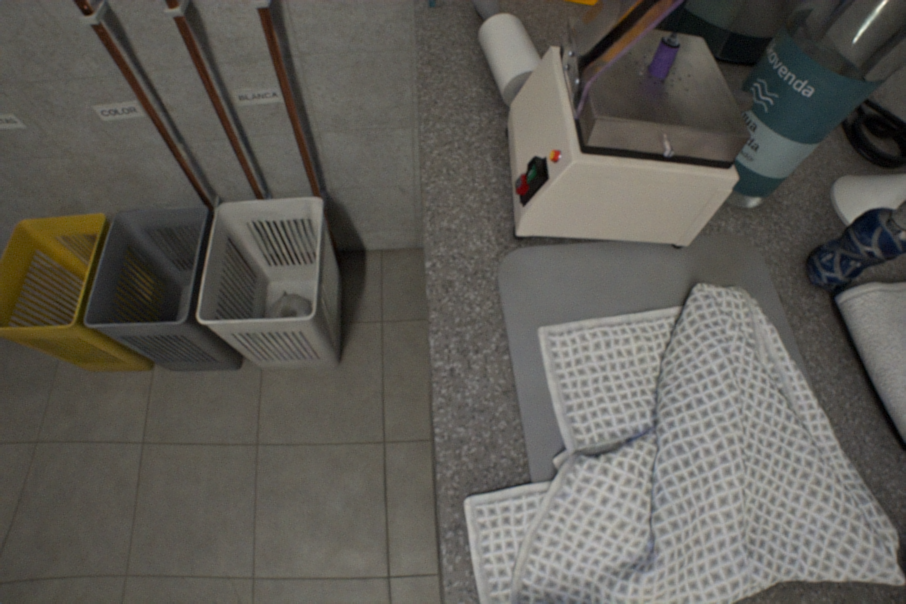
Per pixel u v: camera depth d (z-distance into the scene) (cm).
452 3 56.0
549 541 29.4
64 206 109.9
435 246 40.0
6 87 76.8
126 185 105.9
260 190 108.2
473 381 35.1
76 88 78.7
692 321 34.3
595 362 35.4
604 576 27.7
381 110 94.3
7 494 106.9
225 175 107.4
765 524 28.6
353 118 95.6
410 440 120.4
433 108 47.1
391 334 132.6
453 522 30.7
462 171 43.6
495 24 46.7
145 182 105.9
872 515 29.5
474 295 38.2
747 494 29.0
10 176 97.7
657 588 25.3
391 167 110.8
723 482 27.7
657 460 29.3
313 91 88.0
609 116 28.6
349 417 122.1
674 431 29.9
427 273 38.9
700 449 28.8
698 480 27.9
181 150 97.9
